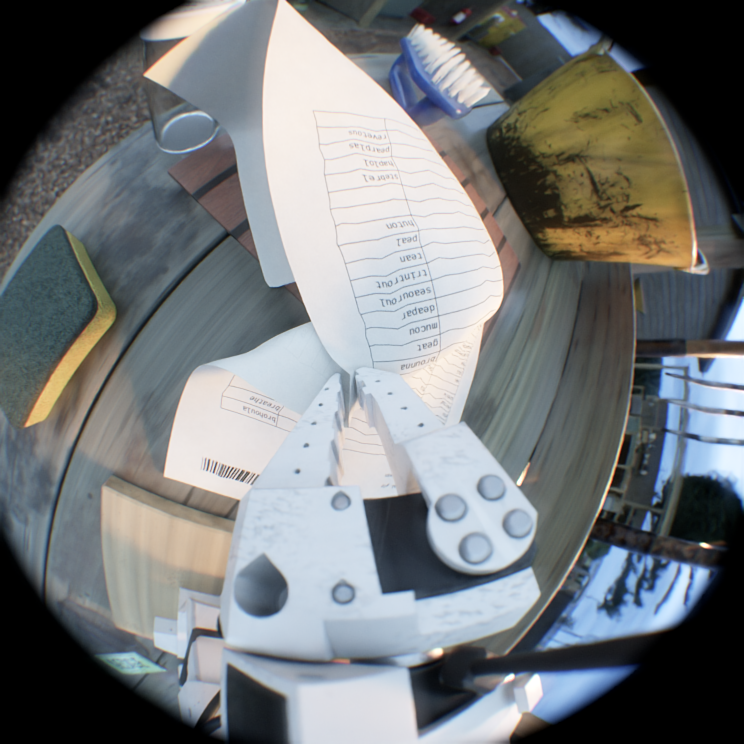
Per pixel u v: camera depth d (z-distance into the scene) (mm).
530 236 284
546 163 183
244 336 132
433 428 74
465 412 218
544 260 304
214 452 118
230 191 117
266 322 138
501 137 216
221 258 122
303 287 95
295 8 515
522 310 265
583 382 299
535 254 289
